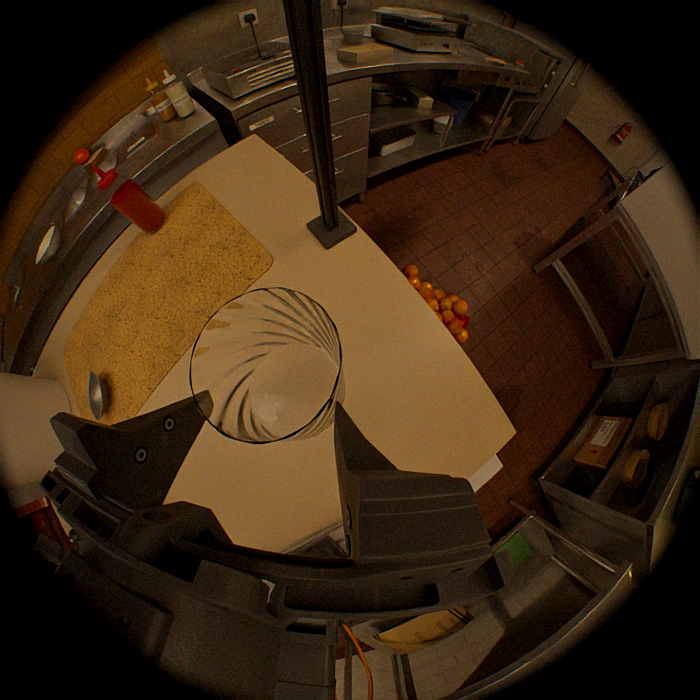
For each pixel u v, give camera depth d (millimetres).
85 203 407
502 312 1250
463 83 749
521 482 1100
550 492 903
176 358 328
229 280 345
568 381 1181
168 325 336
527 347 1218
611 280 1289
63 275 424
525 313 1248
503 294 1266
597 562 348
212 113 634
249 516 294
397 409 316
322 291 341
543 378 1189
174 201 378
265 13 314
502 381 1193
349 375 324
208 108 624
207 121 423
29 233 390
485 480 301
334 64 470
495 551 814
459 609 708
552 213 1373
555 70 541
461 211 1353
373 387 321
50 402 259
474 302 1259
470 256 1302
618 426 808
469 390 318
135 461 66
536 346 1218
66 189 449
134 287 350
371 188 1381
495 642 501
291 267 348
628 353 1007
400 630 684
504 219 1349
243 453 309
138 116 473
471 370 322
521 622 531
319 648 100
